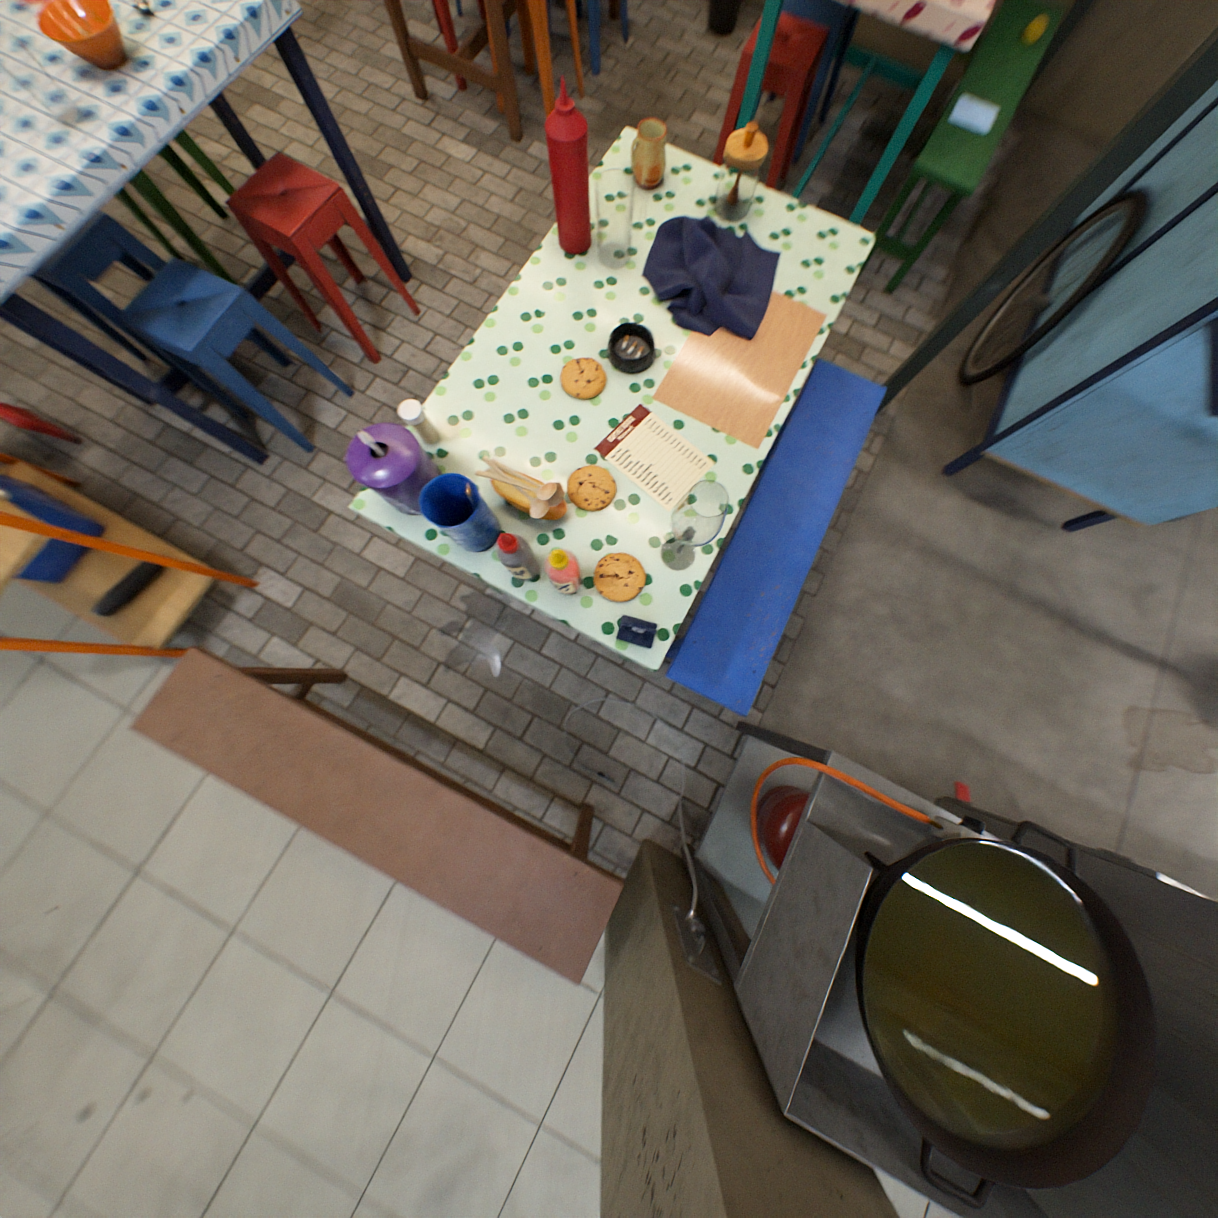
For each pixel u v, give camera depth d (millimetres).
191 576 1274
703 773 1358
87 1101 1135
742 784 1253
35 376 1572
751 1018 653
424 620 1430
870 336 1726
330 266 1714
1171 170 1163
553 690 1396
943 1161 582
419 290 1703
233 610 1418
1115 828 1360
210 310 1132
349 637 1410
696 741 1377
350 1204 1109
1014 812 1361
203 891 1244
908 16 1087
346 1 2025
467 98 1924
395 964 1222
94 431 1532
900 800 789
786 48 1409
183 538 1461
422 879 879
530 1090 1171
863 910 696
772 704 1407
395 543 1484
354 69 1939
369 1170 1124
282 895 1248
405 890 1261
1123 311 1066
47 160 858
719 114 1951
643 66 1999
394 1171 1125
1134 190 1180
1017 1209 567
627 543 728
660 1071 607
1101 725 1427
